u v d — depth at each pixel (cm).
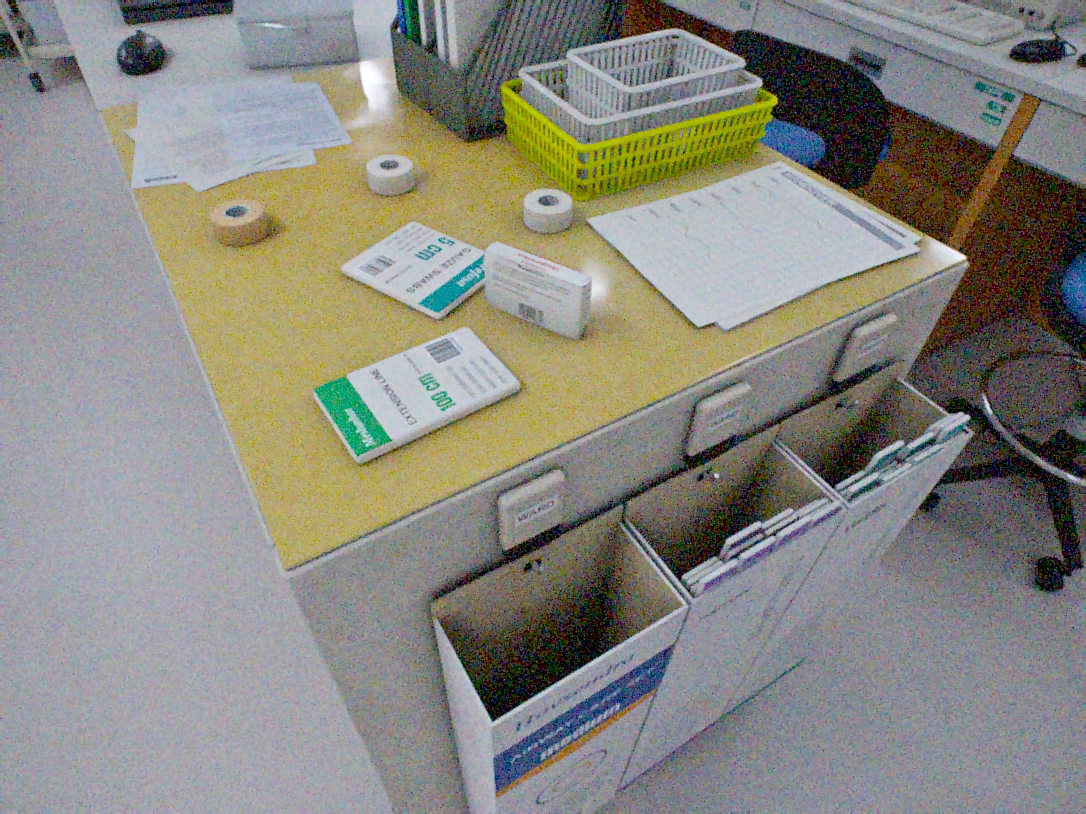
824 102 148.8
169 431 173.5
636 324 65.0
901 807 118.3
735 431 66.3
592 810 102.5
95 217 241.4
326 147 88.5
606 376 59.9
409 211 78.1
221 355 60.6
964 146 208.4
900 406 82.1
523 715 55.1
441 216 77.6
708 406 60.6
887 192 235.2
